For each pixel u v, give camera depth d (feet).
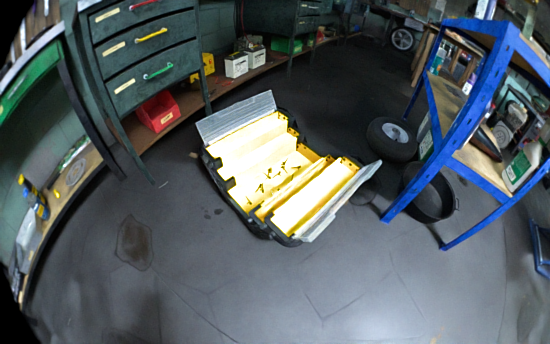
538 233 2.223
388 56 8.950
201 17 3.426
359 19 11.725
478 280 1.905
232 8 4.030
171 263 1.857
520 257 2.036
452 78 5.666
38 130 0.969
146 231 2.029
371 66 6.953
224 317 1.592
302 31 4.255
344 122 3.990
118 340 0.928
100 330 0.872
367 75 6.119
